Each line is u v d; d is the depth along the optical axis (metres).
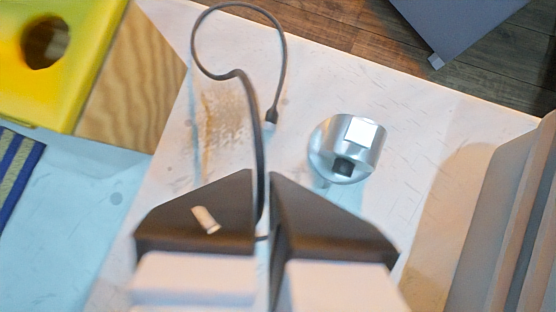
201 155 0.240
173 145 0.242
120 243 0.233
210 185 0.080
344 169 0.192
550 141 0.168
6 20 0.149
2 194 0.241
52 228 0.238
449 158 0.228
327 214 0.068
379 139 0.183
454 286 0.205
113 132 0.178
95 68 0.147
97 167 0.244
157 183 0.239
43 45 0.254
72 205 0.240
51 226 0.239
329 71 0.244
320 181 0.231
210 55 0.252
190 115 0.245
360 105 0.238
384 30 1.024
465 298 0.188
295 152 0.236
